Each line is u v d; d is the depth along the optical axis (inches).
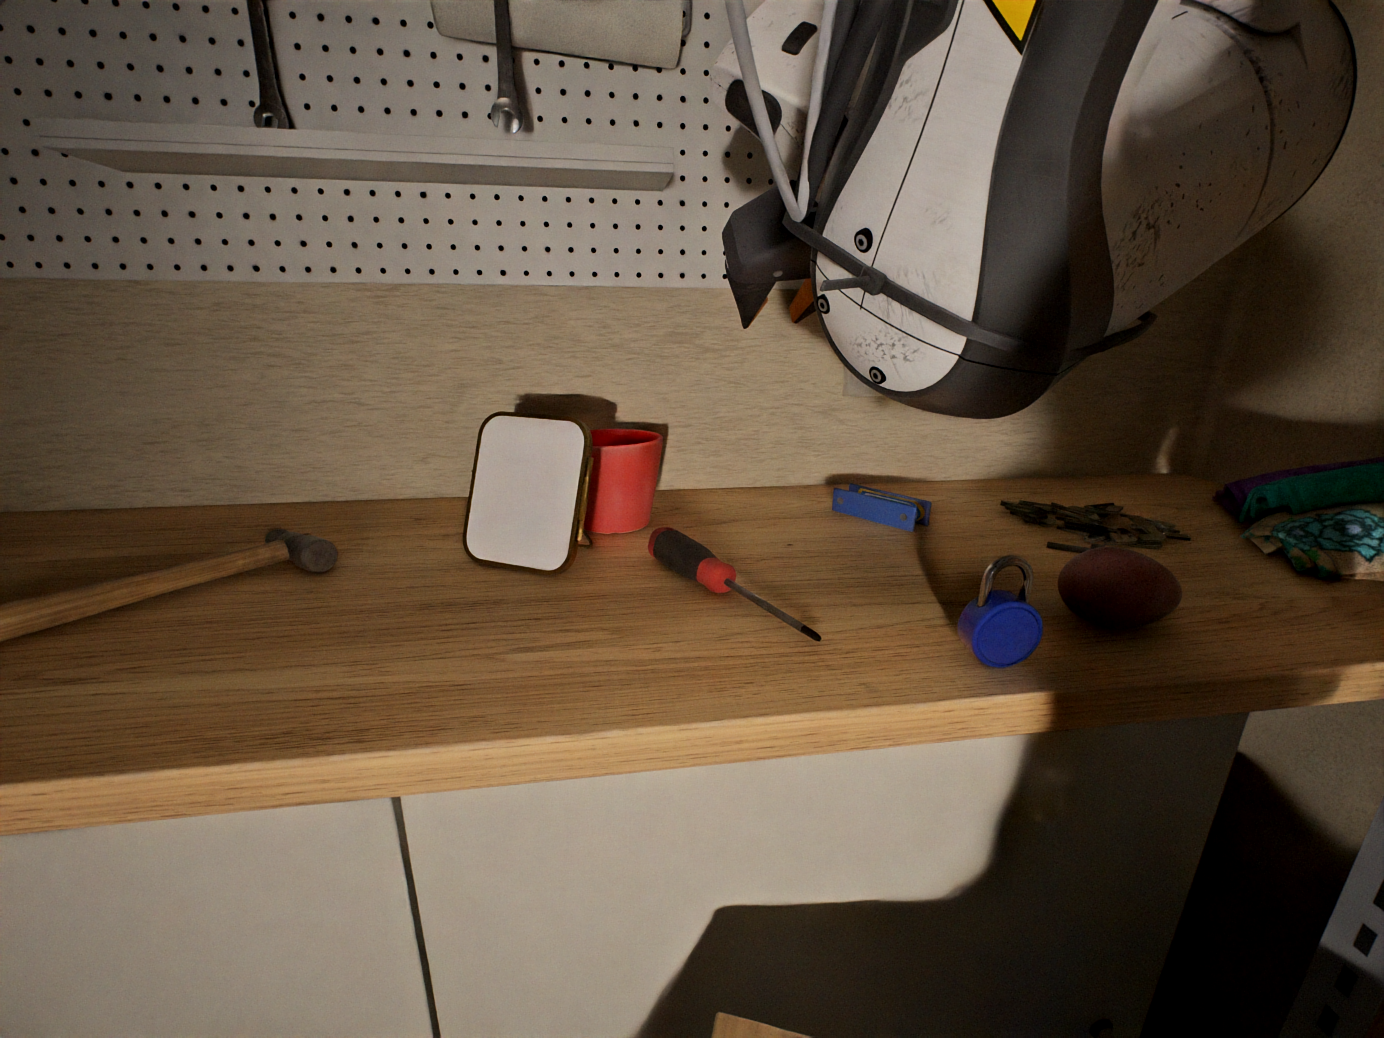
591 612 18.81
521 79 25.31
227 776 12.35
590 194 26.97
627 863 15.76
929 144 6.15
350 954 15.34
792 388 31.81
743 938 17.20
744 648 16.82
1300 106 7.10
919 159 6.28
